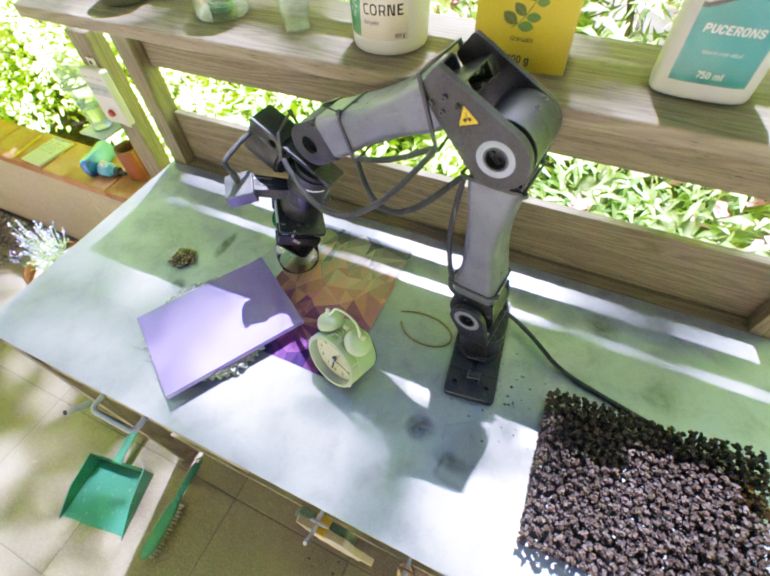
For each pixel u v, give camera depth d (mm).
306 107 1466
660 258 691
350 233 859
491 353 652
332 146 506
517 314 728
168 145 996
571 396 637
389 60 500
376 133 452
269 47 534
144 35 596
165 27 584
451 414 629
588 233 714
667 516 502
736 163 540
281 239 669
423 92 370
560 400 594
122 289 798
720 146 393
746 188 557
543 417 586
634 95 433
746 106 413
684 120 404
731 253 635
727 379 642
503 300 593
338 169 611
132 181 1536
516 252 813
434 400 643
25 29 1778
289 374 679
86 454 1449
